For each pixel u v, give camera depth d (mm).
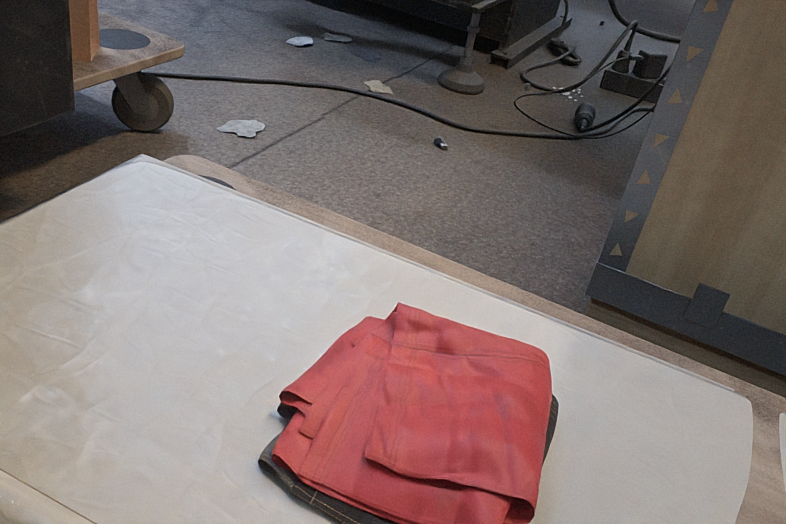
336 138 1314
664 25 2433
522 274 1048
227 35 1661
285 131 1303
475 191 1234
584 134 1503
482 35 1838
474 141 1403
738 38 691
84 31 1023
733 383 682
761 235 755
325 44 1720
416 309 628
